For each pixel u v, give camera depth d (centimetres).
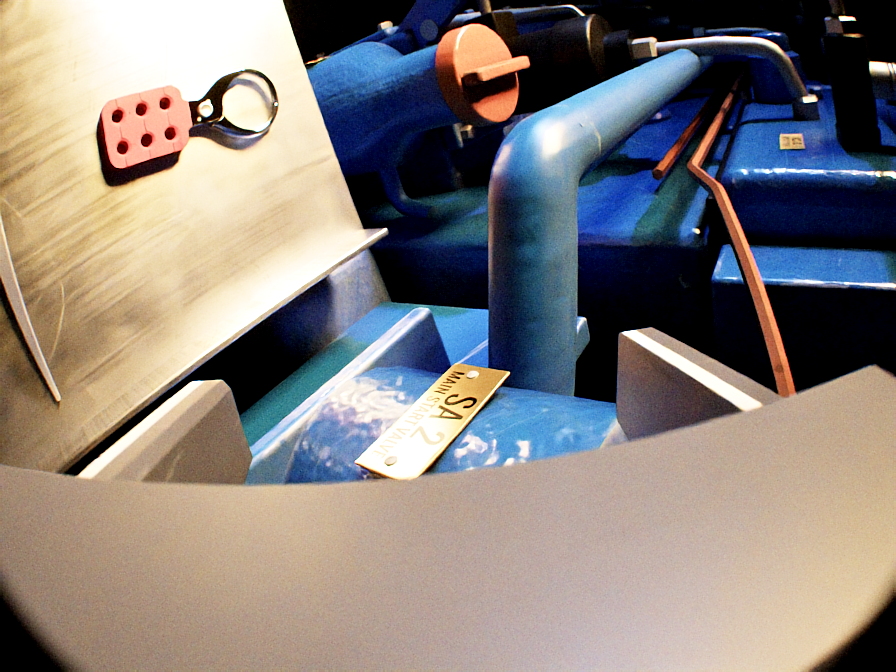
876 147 23.1
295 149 32.8
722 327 26.5
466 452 13.1
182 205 26.8
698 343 32.5
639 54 39.8
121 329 24.1
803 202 24.3
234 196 29.6
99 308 23.0
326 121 41.9
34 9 16.6
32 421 19.2
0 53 15.6
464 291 44.3
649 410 8.3
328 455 15.4
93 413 22.5
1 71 16.0
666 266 31.3
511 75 39.6
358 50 41.9
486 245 40.3
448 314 38.7
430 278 46.0
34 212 19.4
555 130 16.9
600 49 40.5
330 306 40.7
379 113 41.5
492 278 17.5
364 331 40.5
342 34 136.2
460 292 44.6
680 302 31.9
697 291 30.7
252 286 31.0
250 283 30.8
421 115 39.8
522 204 16.3
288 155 32.4
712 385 6.1
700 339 32.3
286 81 31.7
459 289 44.5
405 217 52.0
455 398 15.0
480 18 46.4
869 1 193.9
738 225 20.3
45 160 19.5
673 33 64.8
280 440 16.2
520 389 16.6
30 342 19.1
